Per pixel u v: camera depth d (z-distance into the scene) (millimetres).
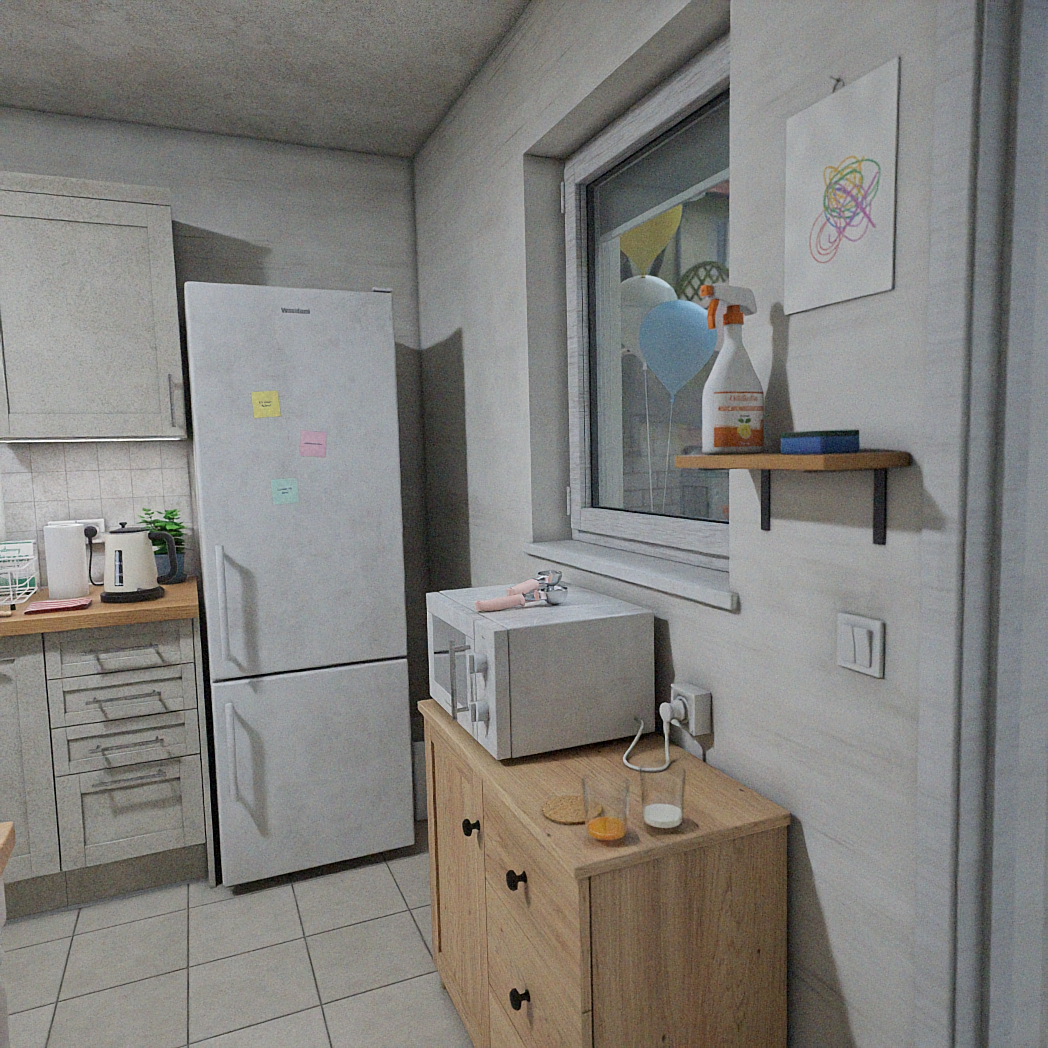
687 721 1531
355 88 2533
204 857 2551
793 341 1261
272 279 2979
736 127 1357
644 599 1727
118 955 2183
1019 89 955
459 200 2672
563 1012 1257
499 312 2402
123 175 2765
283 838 2482
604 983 1207
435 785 1912
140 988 2046
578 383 2183
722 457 1204
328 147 3010
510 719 1529
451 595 1864
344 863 2631
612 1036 1220
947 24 972
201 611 2973
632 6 1632
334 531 2469
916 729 1091
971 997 1069
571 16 1873
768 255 1303
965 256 970
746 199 1344
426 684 3342
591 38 1793
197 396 2287
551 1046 1312
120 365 2519
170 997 2008
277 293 2350
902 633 1102
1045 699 1130
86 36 2196
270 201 2956
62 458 2751
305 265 3021
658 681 1695
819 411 1219
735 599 1422
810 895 1305
